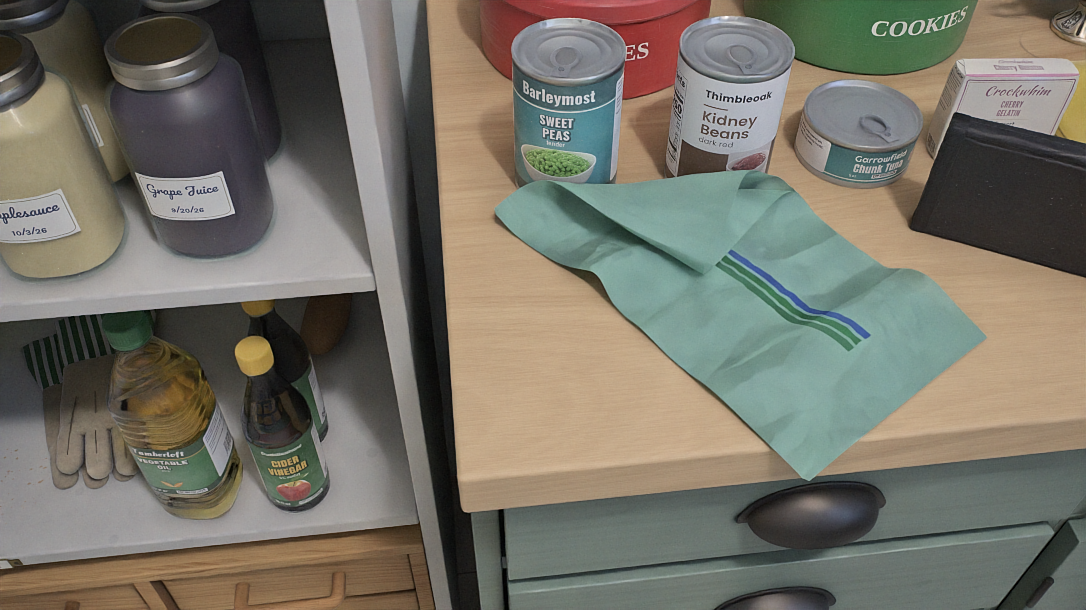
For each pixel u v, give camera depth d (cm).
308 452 93.1
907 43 76.3
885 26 75.0
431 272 123.2
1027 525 71.3
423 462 91.7
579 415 54.4
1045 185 58.9
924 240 64.6
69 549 96.2
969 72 65.5
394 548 103.1
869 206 67.1
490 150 71.5
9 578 100.5
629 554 65.2
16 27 68.3
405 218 87.0
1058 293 61.1
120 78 63.1
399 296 74.6
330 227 76.5
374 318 118.2
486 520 63.5
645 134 72.9
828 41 77.3
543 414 54.4
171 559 102.0
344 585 107.8
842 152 66.7
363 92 60.6
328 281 72.7
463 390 55.6
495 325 59.2
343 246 74.9
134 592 106.4
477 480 51.7
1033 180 59.0
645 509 61.0
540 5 70.5
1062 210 59.6
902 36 75.7
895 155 66.6
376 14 71.6
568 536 62.4
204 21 65.7
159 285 71.9
